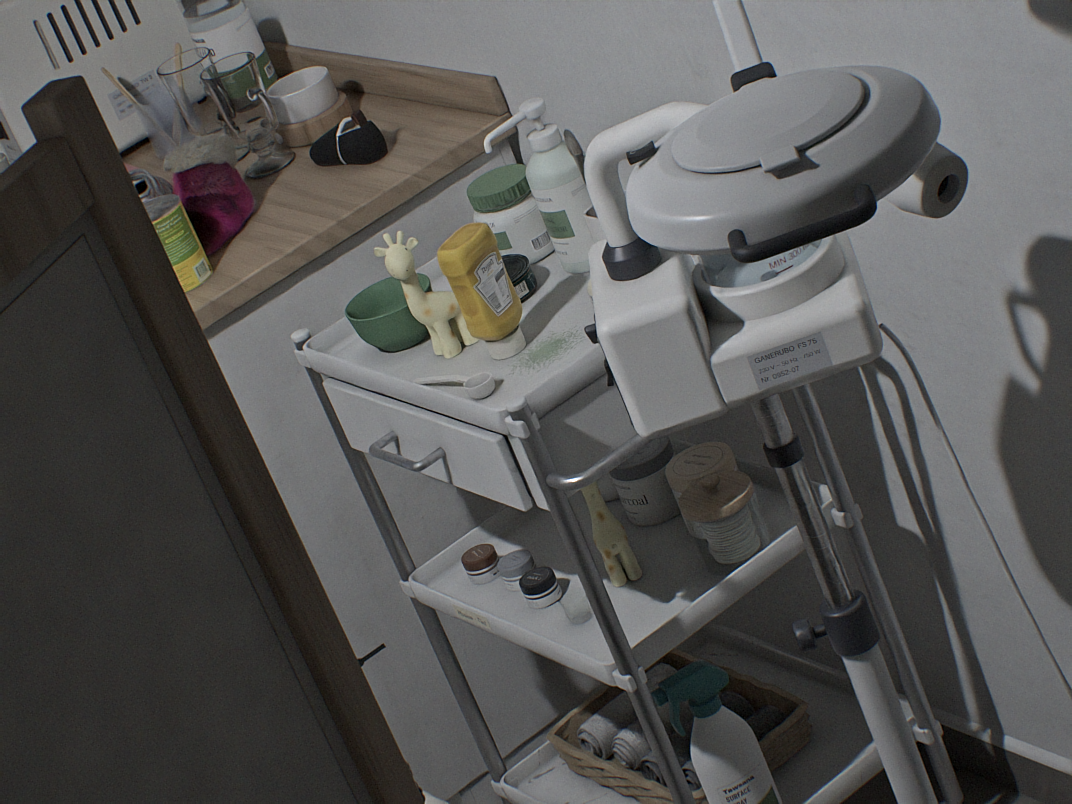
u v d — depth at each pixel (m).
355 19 3.836
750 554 3.288
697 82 3.251
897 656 3.359
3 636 1.449
